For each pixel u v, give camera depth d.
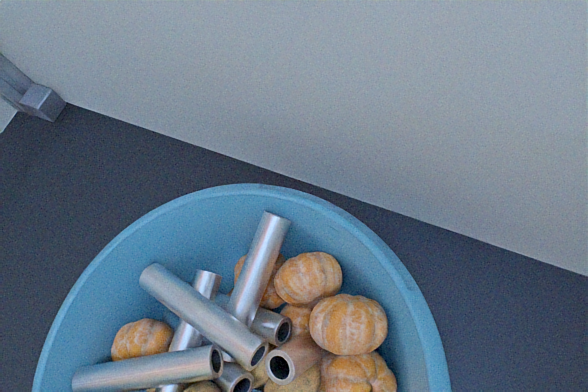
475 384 0.396
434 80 0.266
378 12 0.238
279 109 0.387
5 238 0.581
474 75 0.248
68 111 0.653
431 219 0.455
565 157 0.276
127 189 0.570
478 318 0.418
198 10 0.309
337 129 0.373
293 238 0.412
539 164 0.294
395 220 0.475
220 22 0.310
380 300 0.356
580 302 0.404
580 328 0.396
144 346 0.380
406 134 0.333
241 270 0.371
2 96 0.637
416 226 0.467
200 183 0.549
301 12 0.264
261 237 0.365
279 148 0.465
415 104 0.295
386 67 0.275
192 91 0.433
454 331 0.418
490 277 0.430
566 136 0.259
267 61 0.328
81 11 0.386
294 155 0.464
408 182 0.403
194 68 0.388
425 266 0.448
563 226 0.352
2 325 0.528
